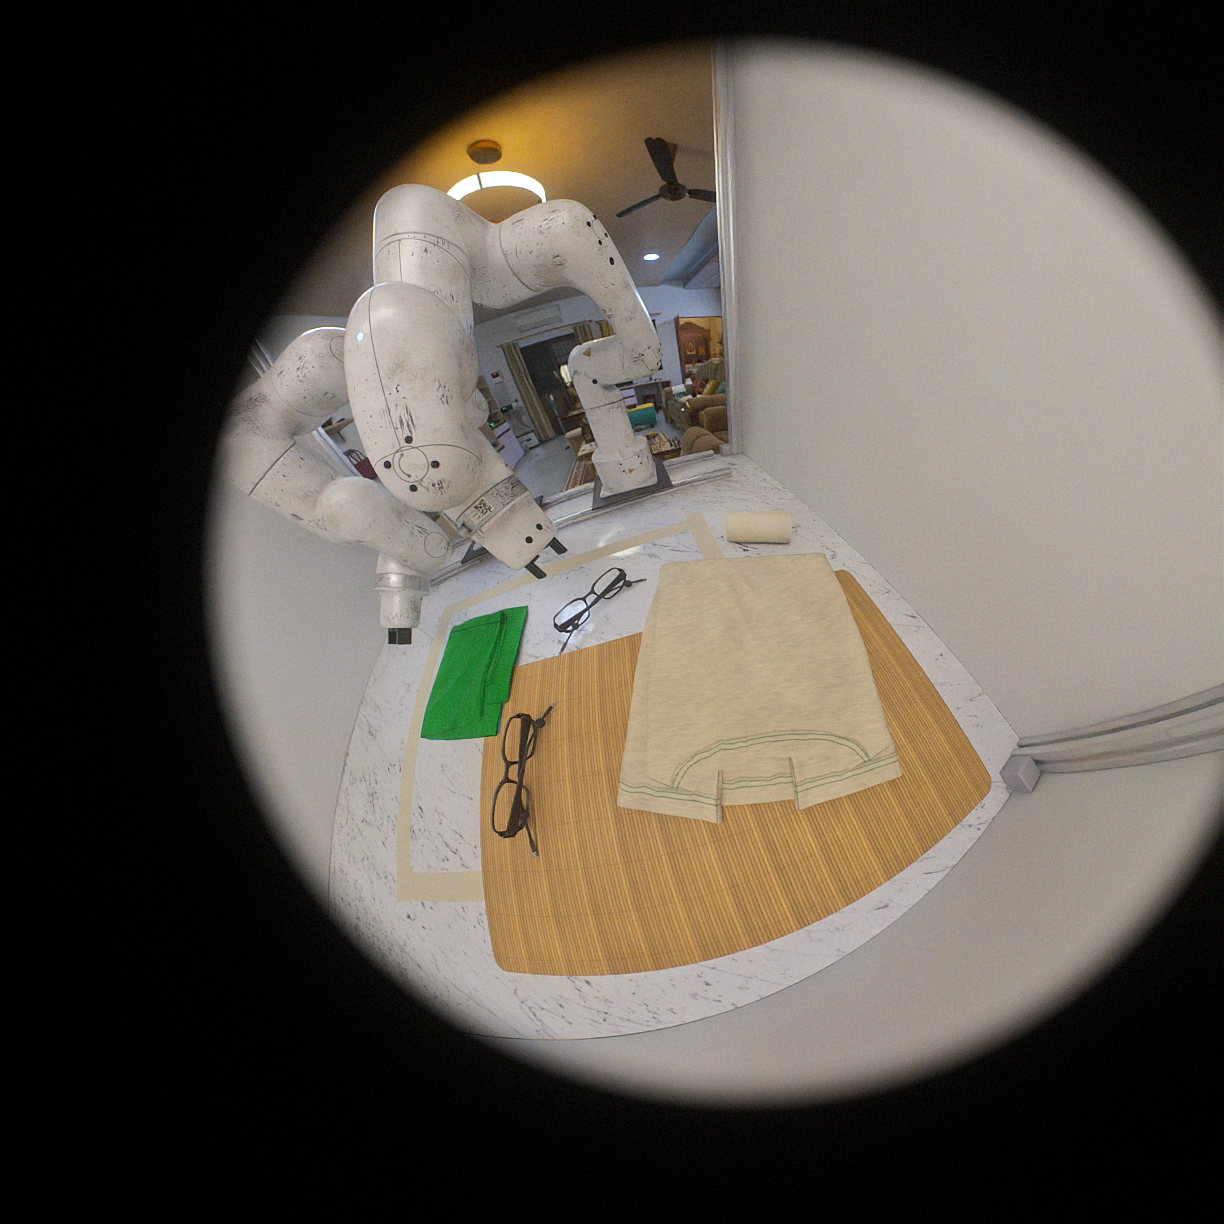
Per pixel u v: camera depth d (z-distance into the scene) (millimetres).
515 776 148
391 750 121
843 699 202
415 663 207
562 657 240
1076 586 106
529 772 154
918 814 137
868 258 132
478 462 120
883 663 237
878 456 256
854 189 87
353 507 92
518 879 87
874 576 325
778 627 257
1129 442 52
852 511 336
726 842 135
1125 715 68
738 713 203
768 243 205
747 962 70
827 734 184
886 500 272
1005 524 152
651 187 699
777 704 203
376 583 142
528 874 93
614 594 304
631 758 167
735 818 149
